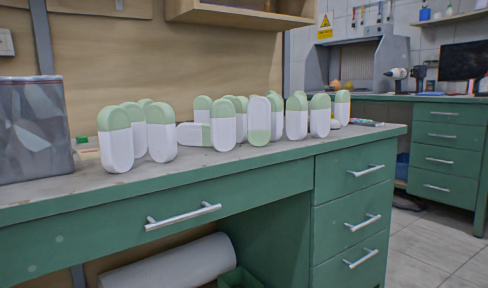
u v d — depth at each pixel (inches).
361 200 40.81
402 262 64.48
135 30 43.60
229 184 27.62
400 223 82.05
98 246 21.70
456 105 72.61
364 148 39.35
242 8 43.77
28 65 36.93
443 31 95.83
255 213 44.92
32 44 36.84
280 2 56.13
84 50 40.24
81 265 43.52
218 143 29.75
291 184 32.42
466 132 71.71
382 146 41.83
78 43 39.70
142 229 23.44
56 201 19.23
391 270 61.93
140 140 28.25
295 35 145.97
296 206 37.65
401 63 100.14
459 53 88.90
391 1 107.35
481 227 72.40
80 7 38.63
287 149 30.63
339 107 43.37
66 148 23.38
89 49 40.57
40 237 19.46
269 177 30.40
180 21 46.07
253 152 29.45
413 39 103.44
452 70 90.84
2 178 21.30
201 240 49.12
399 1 105.25
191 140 32.83
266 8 49.30
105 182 21.58
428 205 92.88
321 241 37.01
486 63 84.74
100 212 21.44
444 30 95.57
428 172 80.09
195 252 46.50
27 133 21.80
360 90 100.93
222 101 29.04
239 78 55.14
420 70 85.55
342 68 117.72
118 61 42.92
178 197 24.81
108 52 41.99
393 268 62.56
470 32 90.56
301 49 144.18
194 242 48.63
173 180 23.73
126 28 42.86
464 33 91.66
